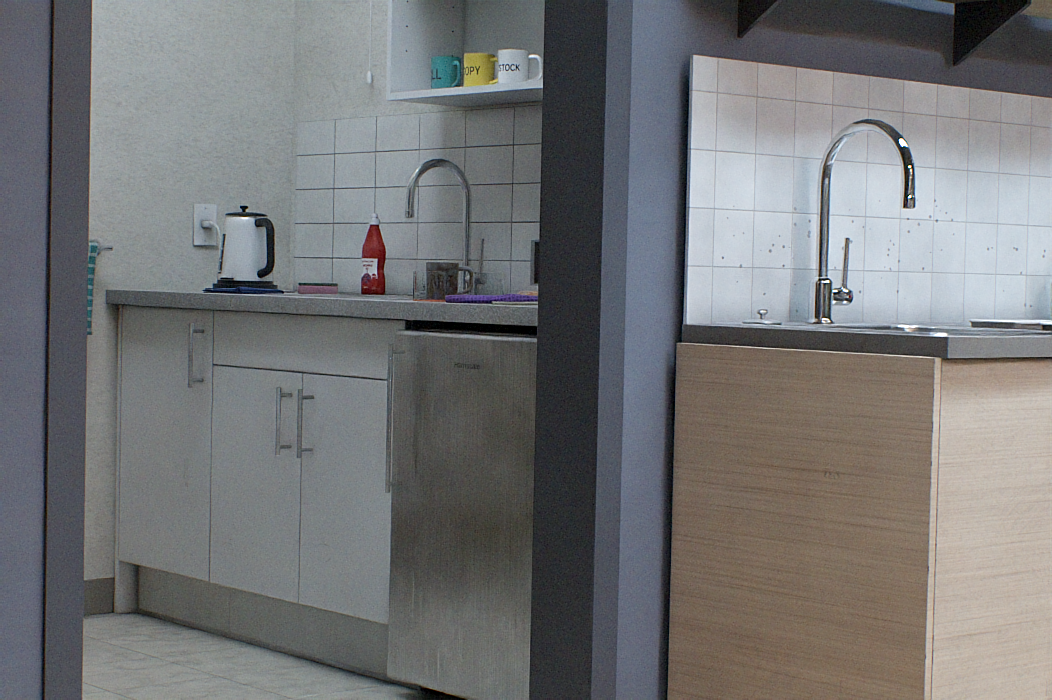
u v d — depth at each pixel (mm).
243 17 6042
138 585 5862
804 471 3340
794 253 3733
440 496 4635
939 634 3177
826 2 3807
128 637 5466
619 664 3542
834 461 3292
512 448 4444
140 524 5720
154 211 5880
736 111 3620
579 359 3508
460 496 4581
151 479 5673
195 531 5501
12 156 2775
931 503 3149
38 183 2801
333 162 5997
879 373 3220
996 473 3252
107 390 5809
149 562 5685
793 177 3722
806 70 3732
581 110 3499
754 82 3646
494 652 4496
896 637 3199
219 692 4787
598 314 3471
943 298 4013
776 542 3388
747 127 3639
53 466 2826
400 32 5377
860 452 3251
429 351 4661
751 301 3666
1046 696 3365
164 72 5881
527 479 4407
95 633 5514
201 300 5394
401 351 4723
